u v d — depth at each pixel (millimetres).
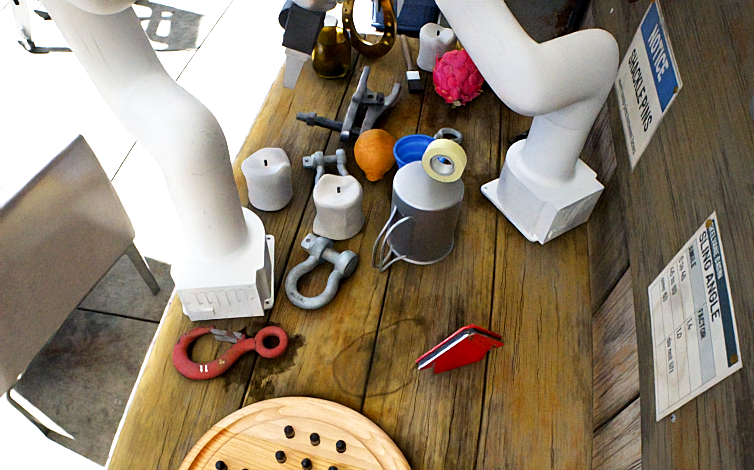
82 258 1381
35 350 1377
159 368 663
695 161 405
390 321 676
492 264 709
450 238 690
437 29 875
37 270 1250
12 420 1631
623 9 627
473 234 733
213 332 663
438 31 864
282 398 614
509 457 589
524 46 479
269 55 2466
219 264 634
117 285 1849
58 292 1358
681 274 410
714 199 370
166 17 2750
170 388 650
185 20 2712
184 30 2656
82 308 1816
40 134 1198
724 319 337
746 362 307
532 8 938
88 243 1374
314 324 679
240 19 2669
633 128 552
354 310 686
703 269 375
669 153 457
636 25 574
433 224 641
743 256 325
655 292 458
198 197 532
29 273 1229
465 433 605
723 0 394
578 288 686
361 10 2647
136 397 647
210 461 582
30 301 1276
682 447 370
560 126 589
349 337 668
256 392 641
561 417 606
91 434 1596
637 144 537
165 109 467
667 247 445
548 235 706
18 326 1276
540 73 485
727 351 329
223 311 674
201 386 649
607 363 636
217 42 2565
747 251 321
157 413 636
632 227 534
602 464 594
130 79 489
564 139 603
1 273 1148
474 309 678
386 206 764
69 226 1278
